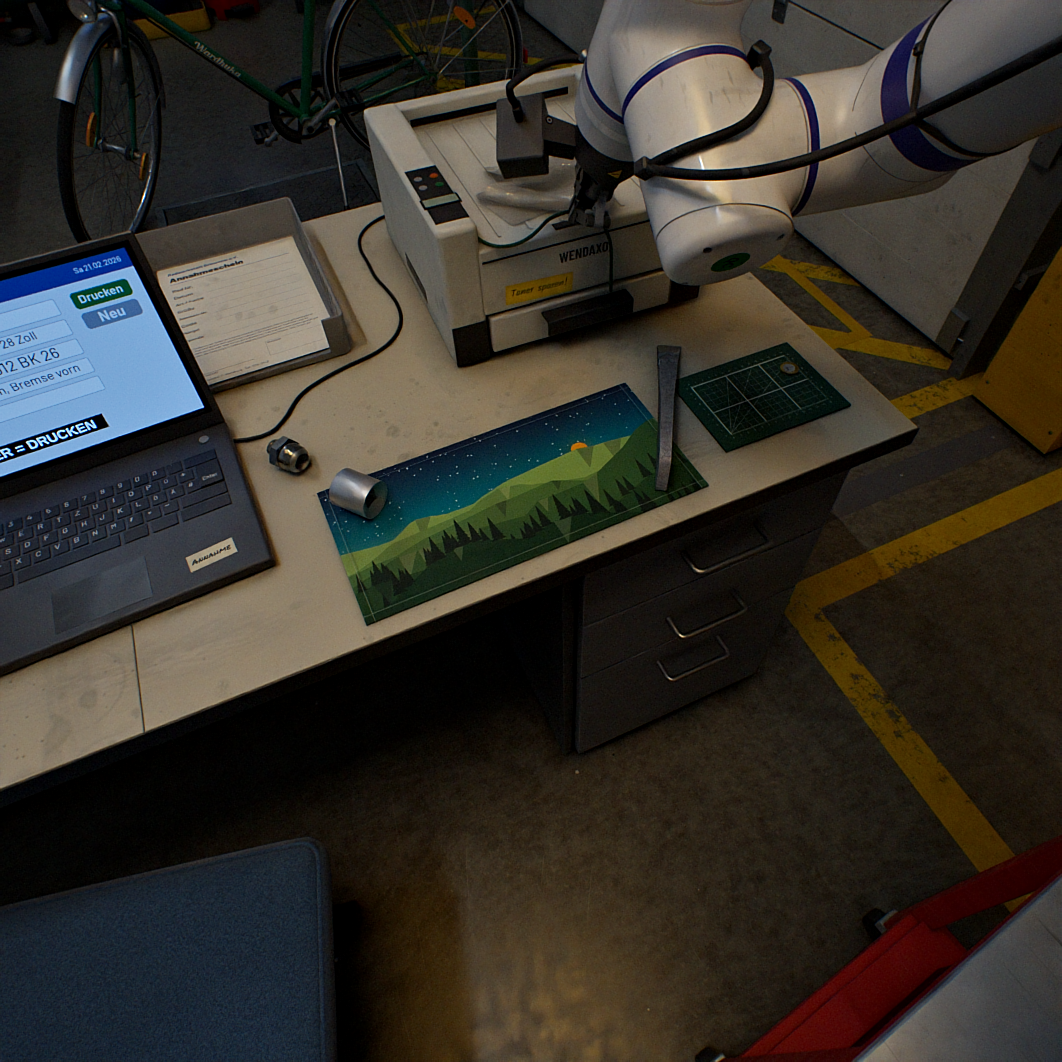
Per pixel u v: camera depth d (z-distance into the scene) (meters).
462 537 0.797
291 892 0.866
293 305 1.054
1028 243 1.688
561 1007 1.167
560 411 0.909
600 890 1.268
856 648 1.529
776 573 1.112
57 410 0.812
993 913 1.226
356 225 1.192
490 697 1.493
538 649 1.232
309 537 0.808
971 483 1.785
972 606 1.579
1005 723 1.421
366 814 1.360
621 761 1.404
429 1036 1.150
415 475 0.853
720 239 0.515
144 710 0.691
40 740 0.676
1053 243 1.702
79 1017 0.794
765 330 0.995
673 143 0.524
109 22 2.062
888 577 1.631
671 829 1.325
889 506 1.751
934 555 1.662
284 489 0.852
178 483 0.841
